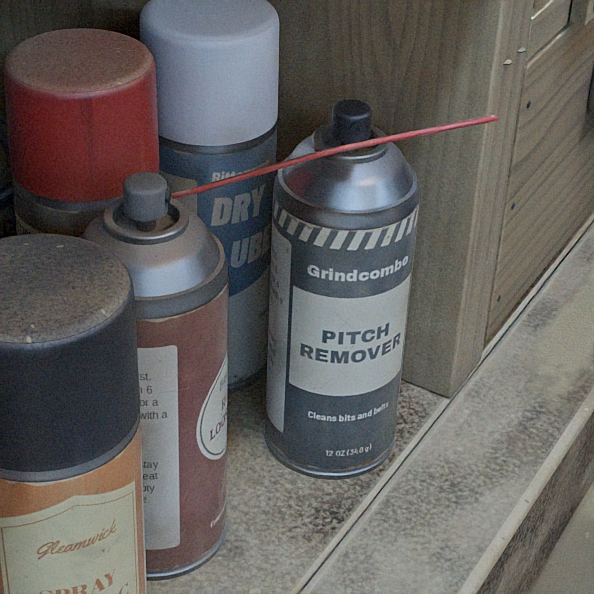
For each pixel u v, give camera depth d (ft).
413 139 2.086
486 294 2.291
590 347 2.417
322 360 2.002
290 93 2.166
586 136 2.540
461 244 2.136
